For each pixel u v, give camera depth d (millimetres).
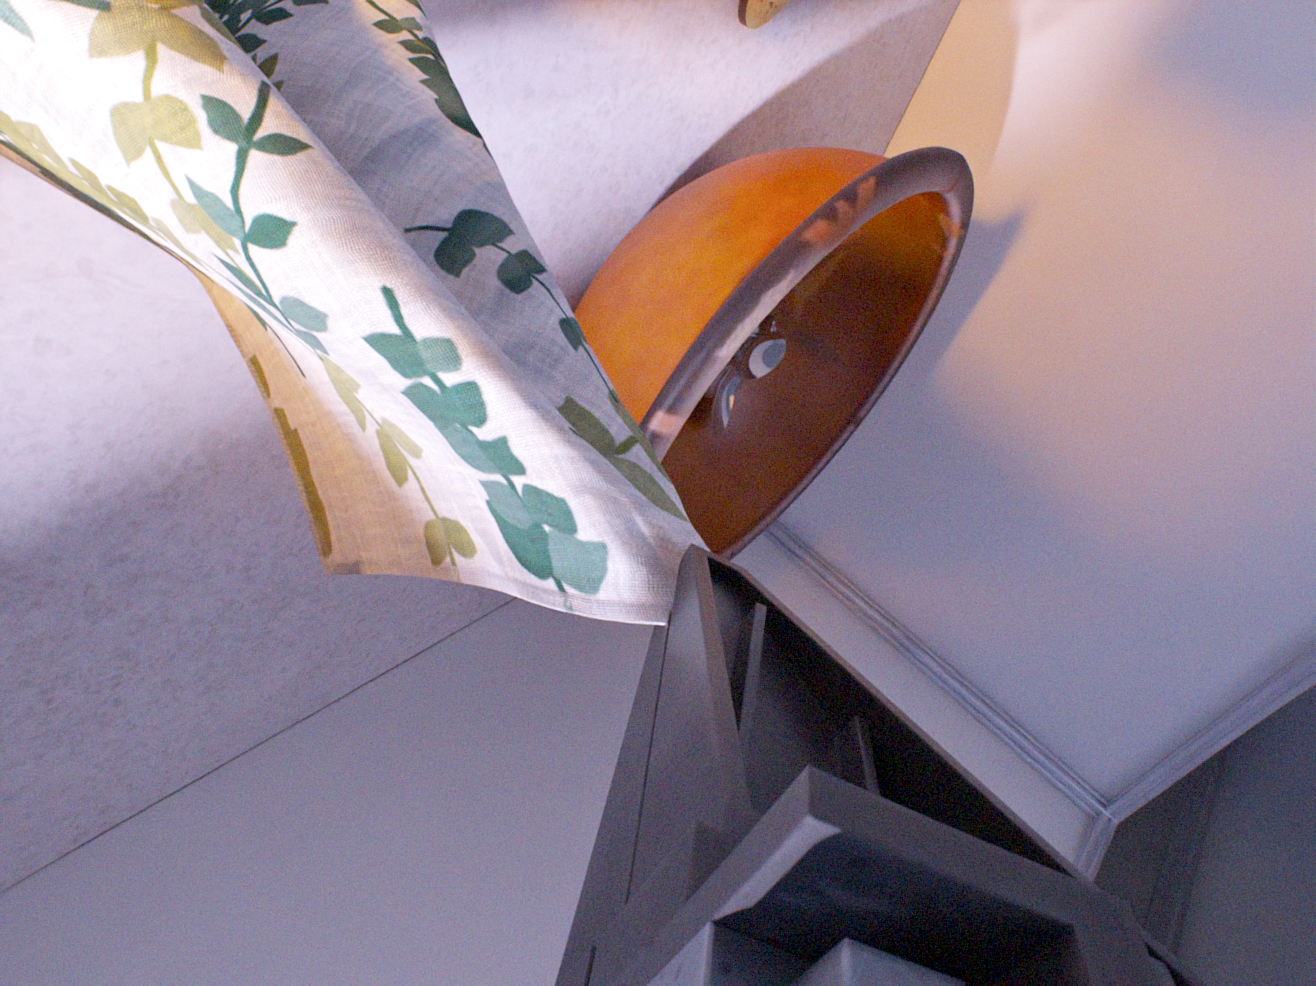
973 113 776
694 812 92
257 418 461
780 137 676
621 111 518
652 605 149
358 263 152
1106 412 790
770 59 596
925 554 967
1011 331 822
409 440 182
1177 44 656
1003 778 922
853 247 694
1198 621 796
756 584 151
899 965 52
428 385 156
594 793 755
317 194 154
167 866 599
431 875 660
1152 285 728
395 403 170
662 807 104
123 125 158
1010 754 951
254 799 656
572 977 97
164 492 444
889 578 1010
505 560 175
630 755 130
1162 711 848
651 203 604
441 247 211
